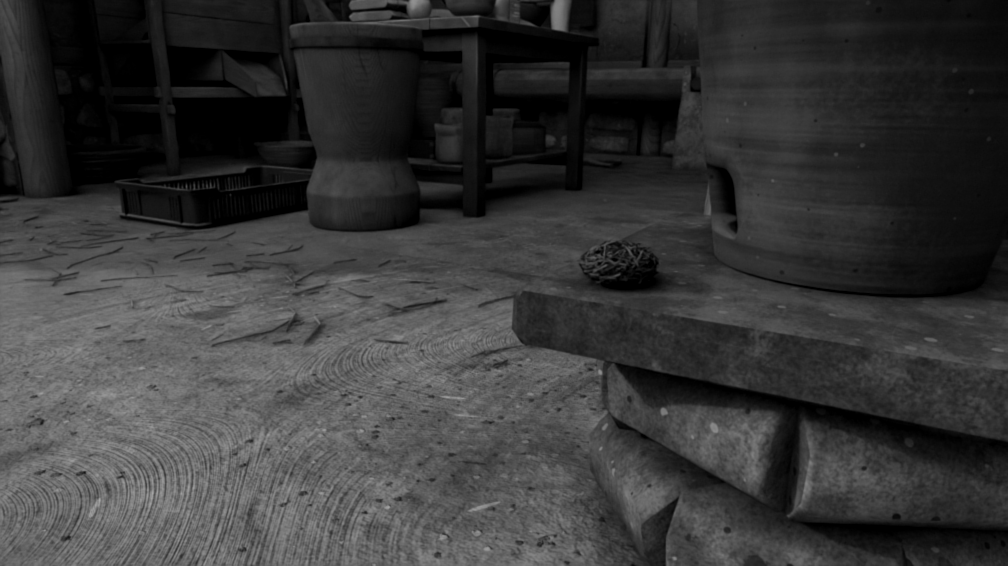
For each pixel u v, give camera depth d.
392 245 1.812
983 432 0.377
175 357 1.040
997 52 0.421
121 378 0.963
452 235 1.946
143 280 1.461
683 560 0.511
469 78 2.115
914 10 0.416
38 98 2.472
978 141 0.441
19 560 0.590
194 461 0.749
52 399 0.897
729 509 0.511
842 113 0.451
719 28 0.508
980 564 0.464
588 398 0.911
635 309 0.465
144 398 0.901
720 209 0.610
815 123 0.462
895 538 0.471
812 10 0.442
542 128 2.699
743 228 0.533
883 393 0.398
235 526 0.637
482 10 2.113
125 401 0.892
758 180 0.506
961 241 0.473
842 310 0.459
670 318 0.454
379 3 2.201
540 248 1.791
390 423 0.837
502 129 2.445
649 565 0.589
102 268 1.556
